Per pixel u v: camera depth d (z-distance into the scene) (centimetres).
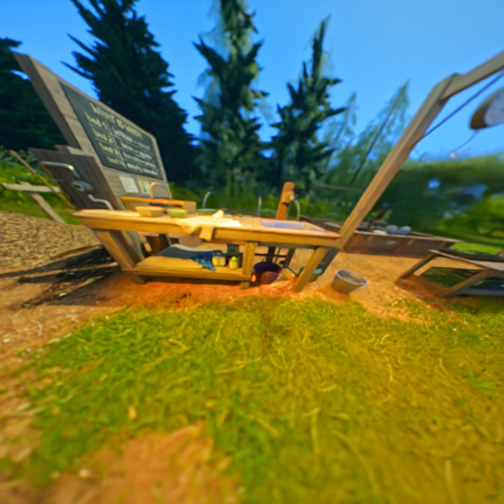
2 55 423.8
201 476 37.1
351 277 137.7
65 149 79.6
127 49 579.7
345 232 122.3
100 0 495.8
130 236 128.0
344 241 129.2
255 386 56.3
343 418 51.0
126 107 664.7
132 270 100.6
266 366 66.3
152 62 590.7
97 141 99.0
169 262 111.6
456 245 455.5
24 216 154.5
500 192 601.3
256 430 45.4
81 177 88.0
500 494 39.1
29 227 144.9
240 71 603.8
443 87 66.4
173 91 666.5
